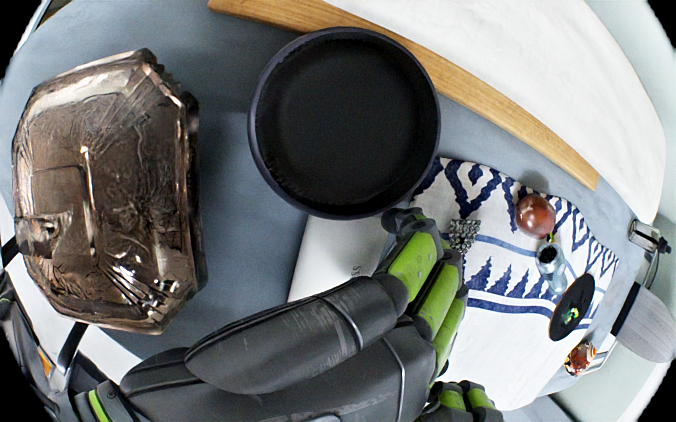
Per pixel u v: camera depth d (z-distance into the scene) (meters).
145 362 0.073
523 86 0.126
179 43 0.181
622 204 0.322
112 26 0.160
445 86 0.214
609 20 0.137
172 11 0.172
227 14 0.180
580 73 0.130
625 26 0.123
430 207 0.247
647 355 0.278
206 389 0.069
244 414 0.069
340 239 0.184
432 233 0.124
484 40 0.115
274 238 0.229
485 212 0.261
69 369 0.361
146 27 0.170
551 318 0.327
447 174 0.243
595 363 0.473
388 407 0.093
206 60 0.189
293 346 0.080
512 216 0.270
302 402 0.078
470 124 0.240
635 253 0.373
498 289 0.287
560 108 0.131
